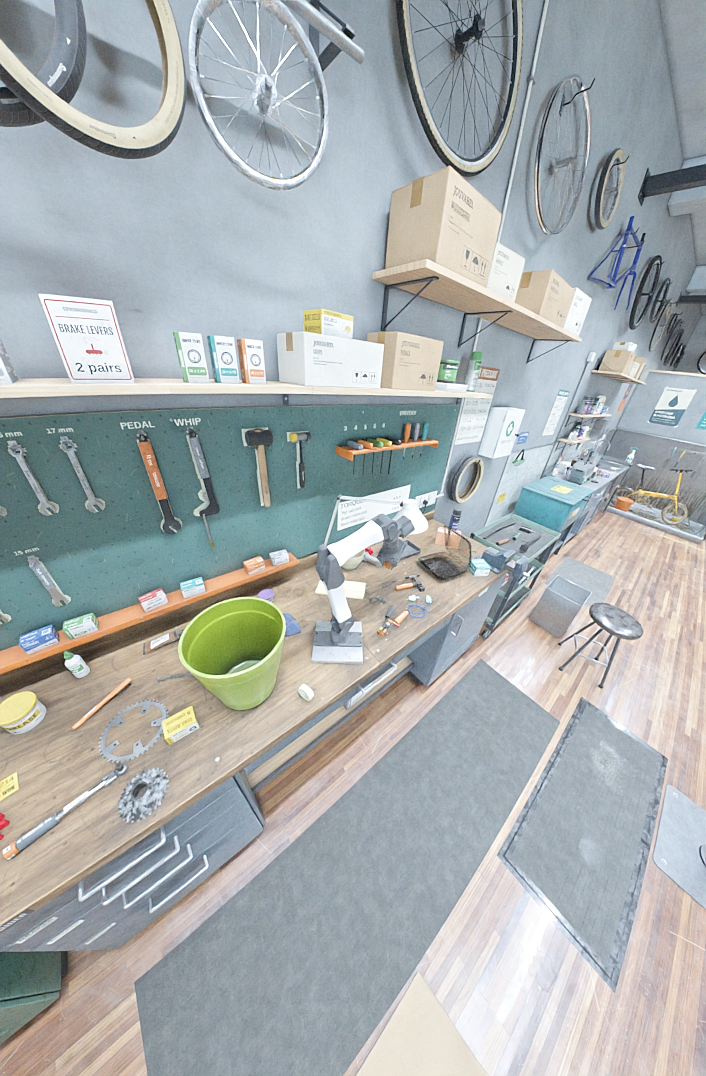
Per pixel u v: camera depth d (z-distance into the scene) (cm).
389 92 80.7
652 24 131.1
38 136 49.1
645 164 189.5
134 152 49.0
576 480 331.4
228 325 85.5
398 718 173.5
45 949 62.3
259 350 79.9
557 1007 86.7
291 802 134.6
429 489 197.3
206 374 72.8
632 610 275.3
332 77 71.2
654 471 497.1
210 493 102.2
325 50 62.3
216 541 114.0
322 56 63.6
